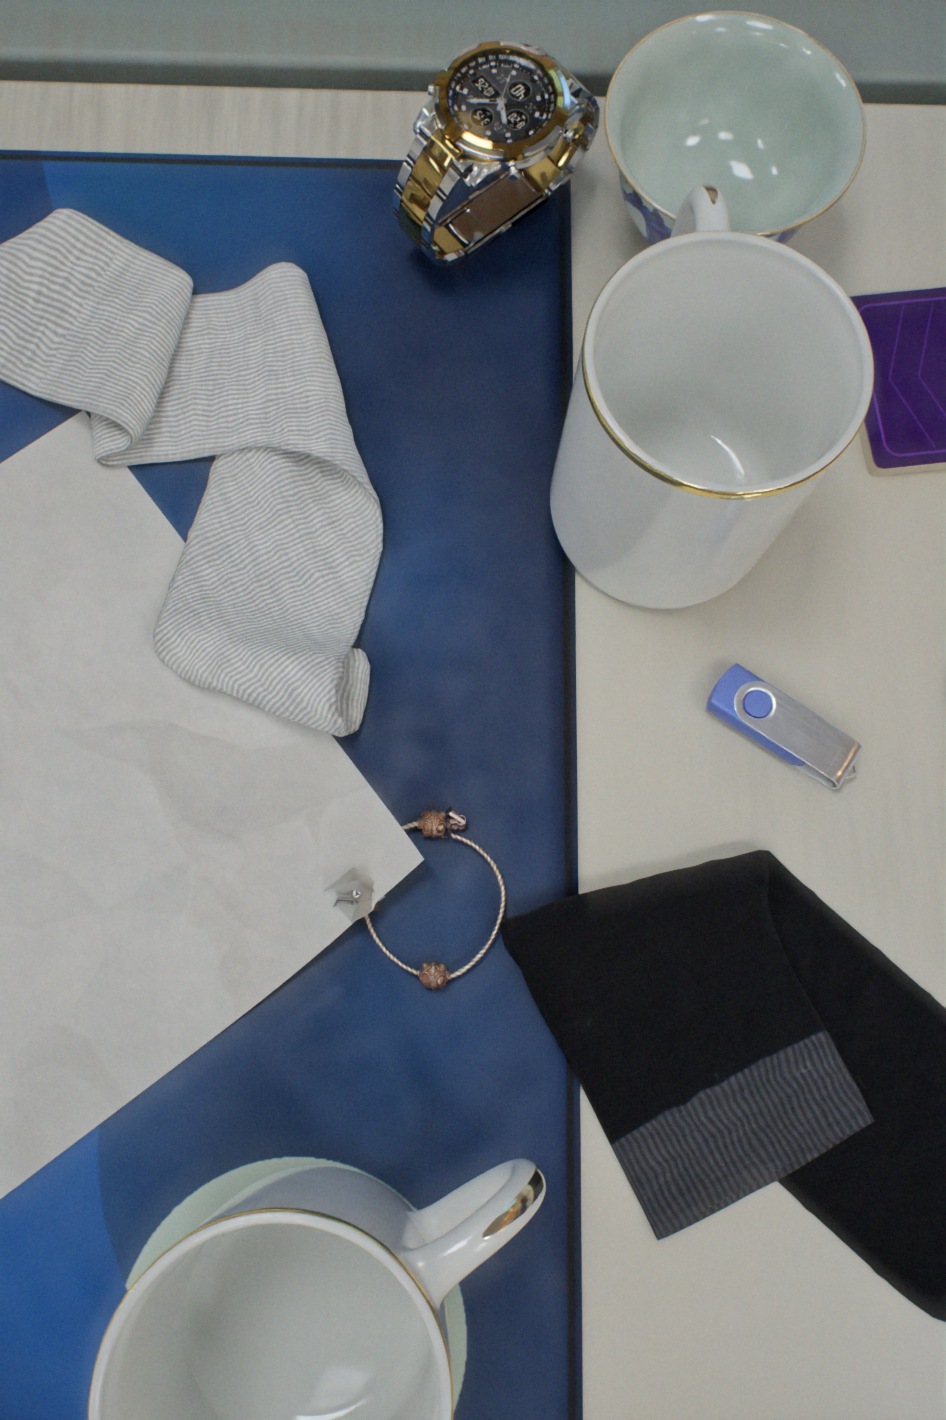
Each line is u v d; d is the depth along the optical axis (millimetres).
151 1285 265
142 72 461
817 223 442
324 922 372
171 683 394
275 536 402
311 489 405
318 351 409
